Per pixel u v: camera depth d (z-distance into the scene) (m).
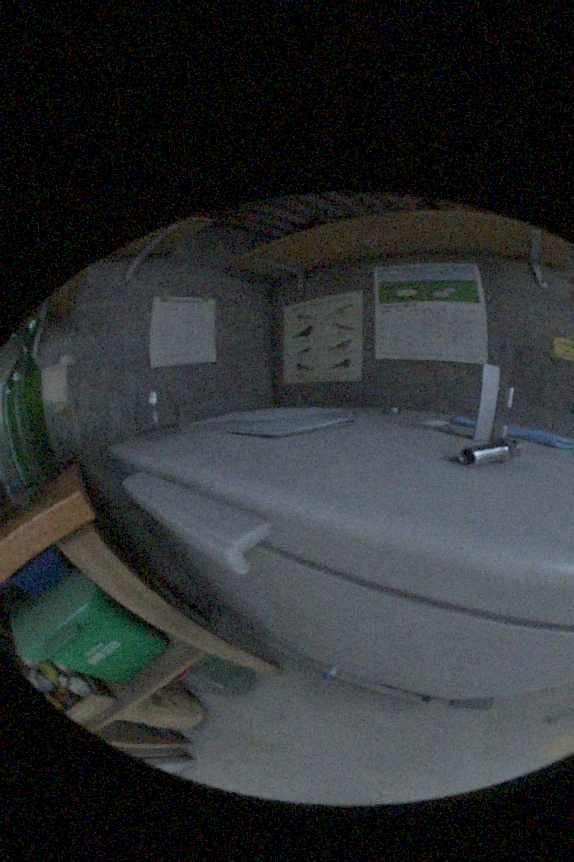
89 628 0.121
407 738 0.272
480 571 0.077
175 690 0.326
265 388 0.747
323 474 0.135
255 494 0.120
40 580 0.097
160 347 0.357
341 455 0.170
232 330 0.501
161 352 0.369
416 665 0.193
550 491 0.114
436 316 0.402
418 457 0.166
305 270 0.378
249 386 0.684
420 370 0.534
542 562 0.066
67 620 0.090
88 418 0.299
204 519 0.119
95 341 0.189
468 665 0.144
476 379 0.482
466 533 0.083
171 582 0.635
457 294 0.323
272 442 0.216
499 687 0.167
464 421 0.327
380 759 0.181
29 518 0.063
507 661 0.115
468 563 0.078
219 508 0.131
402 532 0.089
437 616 0.112
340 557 0.110
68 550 0.104
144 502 0.149
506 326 0.340
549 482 0.127
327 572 0.140
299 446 0.197
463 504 0.101
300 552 0.125
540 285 0.175
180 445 0.242
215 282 0.307
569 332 0.254
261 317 0.547
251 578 0.219
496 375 0.183
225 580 0.301
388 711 0.398
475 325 0.376
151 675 0.178
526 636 0.089
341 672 0.563
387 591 0.124
